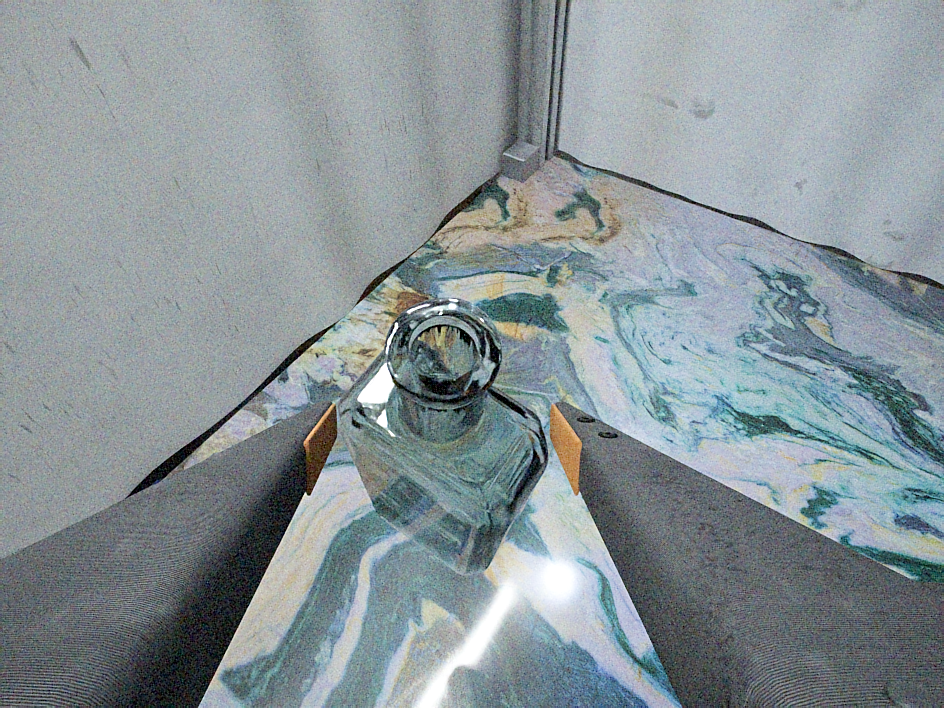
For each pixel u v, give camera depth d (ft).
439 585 1.625
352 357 2.141
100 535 0.294
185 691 0.248
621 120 2.564
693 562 0.280
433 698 1.458
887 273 2.270
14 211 1.231
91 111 1.264
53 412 1.517
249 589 0.327
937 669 0.207
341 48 1.727
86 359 1.523
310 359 2.144
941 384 1.951
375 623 1.572
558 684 1.464
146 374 1.682
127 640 0.221
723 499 0.347
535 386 2.022
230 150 1.580
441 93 2.217
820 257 2.342
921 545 1.633
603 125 2.619
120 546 0.283
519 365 2.082
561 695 1.449
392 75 1.919
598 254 2.415
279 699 1.473
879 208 2.173
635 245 2.438
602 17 2.309
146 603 0.242
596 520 0.413
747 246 2.401
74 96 1.226
